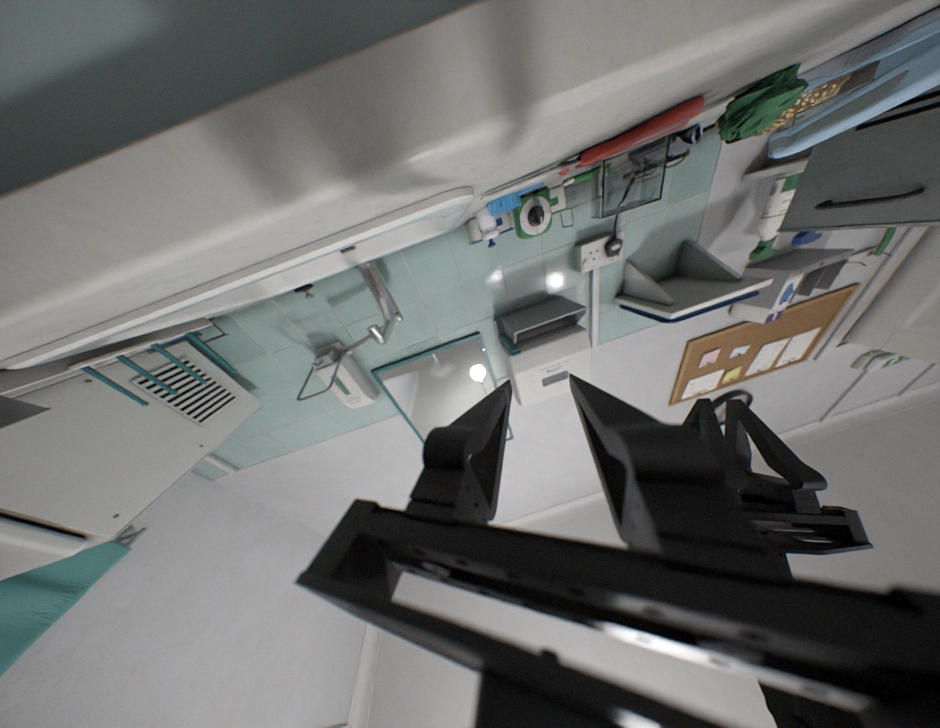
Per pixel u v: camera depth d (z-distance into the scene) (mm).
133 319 178
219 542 927
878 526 1192
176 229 97
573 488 1583
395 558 80
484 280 690
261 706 884
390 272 635
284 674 983
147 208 92
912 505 1215
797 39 121
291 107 84
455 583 72
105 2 78
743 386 1240
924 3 142
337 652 1226
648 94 120
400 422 968
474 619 1372
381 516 71
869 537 1172
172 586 777
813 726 128
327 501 1194
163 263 105
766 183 678
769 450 175
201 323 384
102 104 89
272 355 709
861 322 1074
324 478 1088
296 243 156
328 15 86
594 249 650
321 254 179
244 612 928
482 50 84
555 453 1300
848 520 160
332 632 1236
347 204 116
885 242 825
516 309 759
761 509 165
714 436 179
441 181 137
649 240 705
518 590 63
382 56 81
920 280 904
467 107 91
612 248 636
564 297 764
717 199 680
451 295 698
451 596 1495
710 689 972
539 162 186
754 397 1319
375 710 1202
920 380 1545
